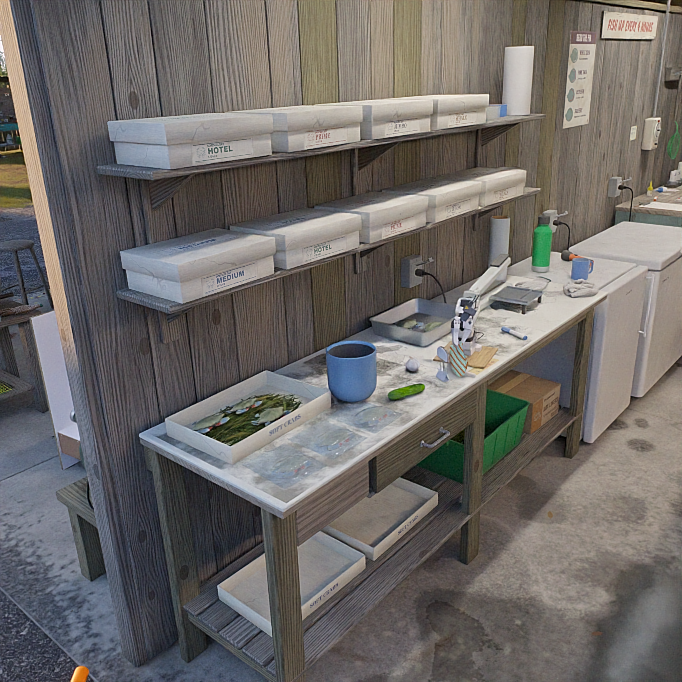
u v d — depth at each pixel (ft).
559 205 13.114
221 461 6.046
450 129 8.143
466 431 8.155
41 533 9.735
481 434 8.278
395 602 8.252
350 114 6.701
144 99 5.930
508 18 10.226
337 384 6.901
